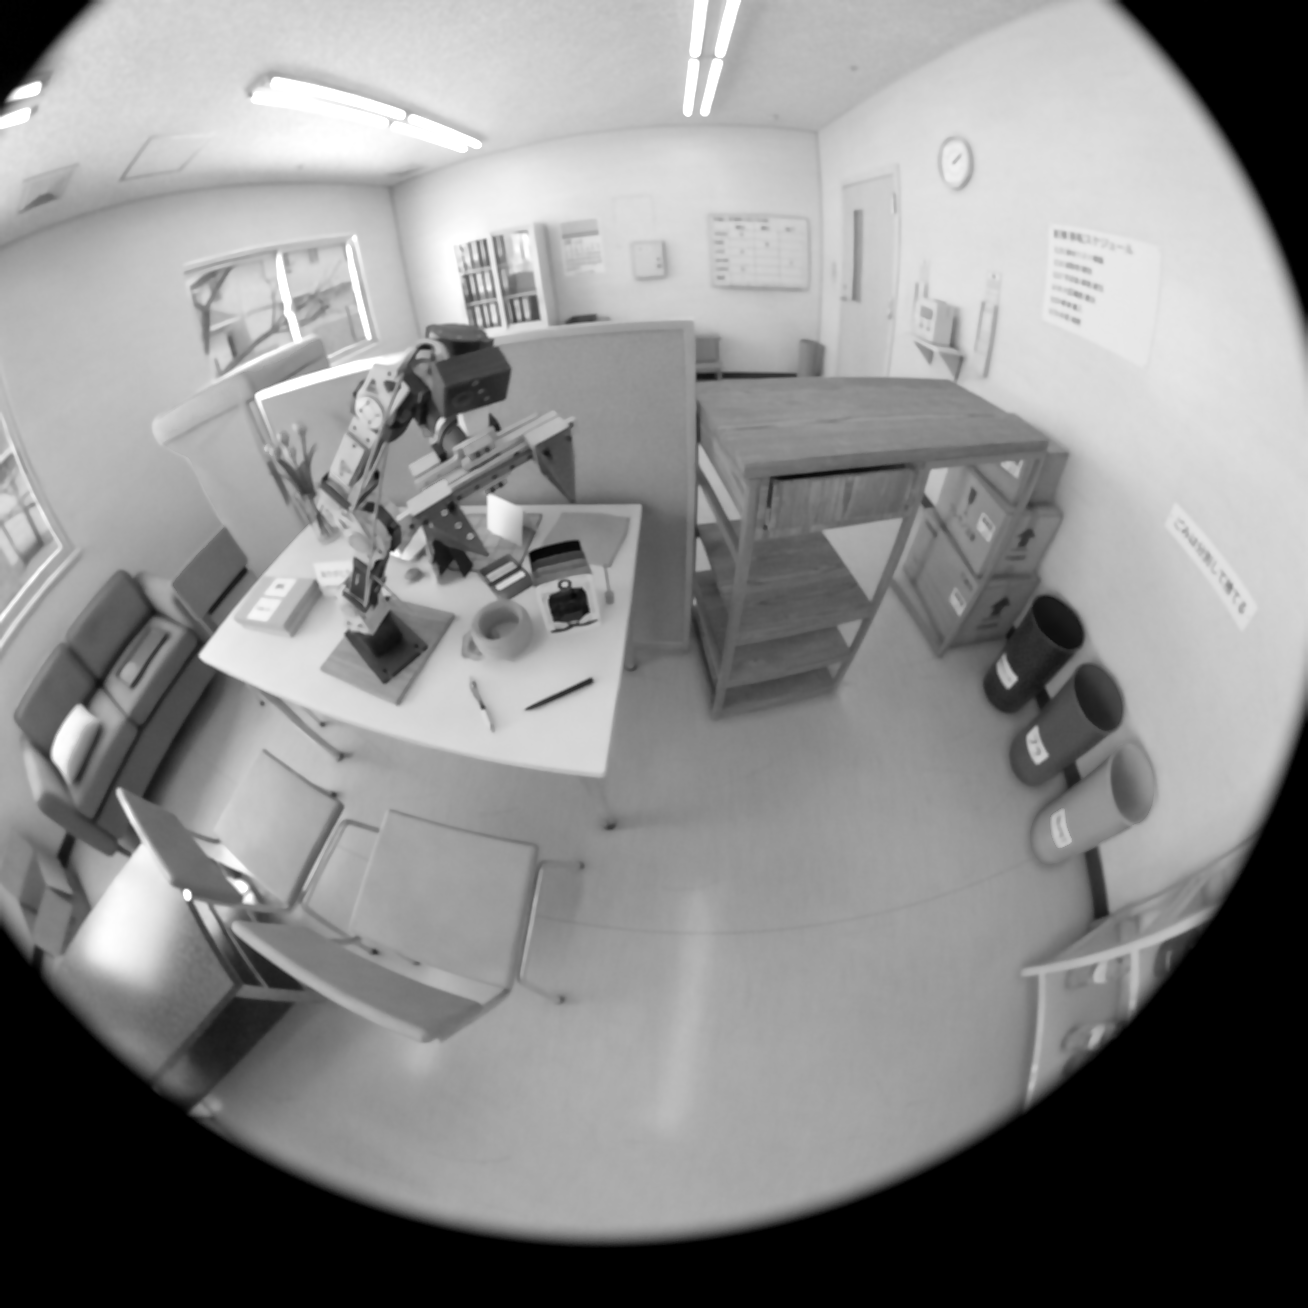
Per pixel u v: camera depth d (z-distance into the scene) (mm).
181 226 1270
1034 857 525
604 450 1105
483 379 339
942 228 1410
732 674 1172
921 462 755
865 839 844
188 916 326
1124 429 600
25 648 522
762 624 1049
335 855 903
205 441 1244
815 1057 313
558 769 590
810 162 2723
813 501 794
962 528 1277
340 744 1276
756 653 1221
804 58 1228
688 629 1476
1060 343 848
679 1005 551
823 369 3787
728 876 859
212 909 430
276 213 2030
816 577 1158
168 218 1144
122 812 599
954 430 795
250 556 1608
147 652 1084
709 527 1417
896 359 2285
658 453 1088
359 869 878
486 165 3152
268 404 1150
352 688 727
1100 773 424
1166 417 400
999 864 581
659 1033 483
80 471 975
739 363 4114
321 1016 390
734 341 3985
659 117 2560
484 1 747
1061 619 891
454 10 763
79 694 729
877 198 1965
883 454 740
